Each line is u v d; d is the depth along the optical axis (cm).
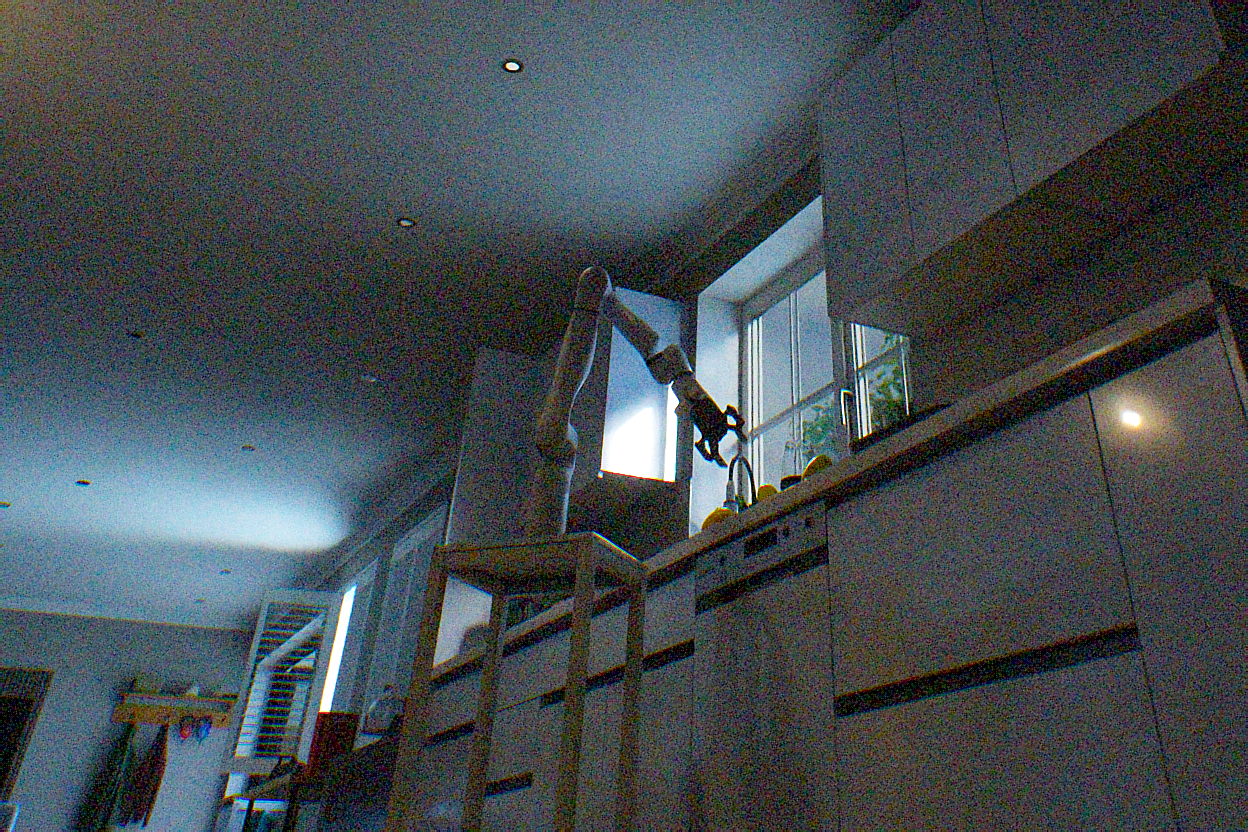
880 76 319.6
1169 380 165.7
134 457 699.7
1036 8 265.0
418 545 709.0
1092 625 163.4
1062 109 244.7
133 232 470.7
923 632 194.1
